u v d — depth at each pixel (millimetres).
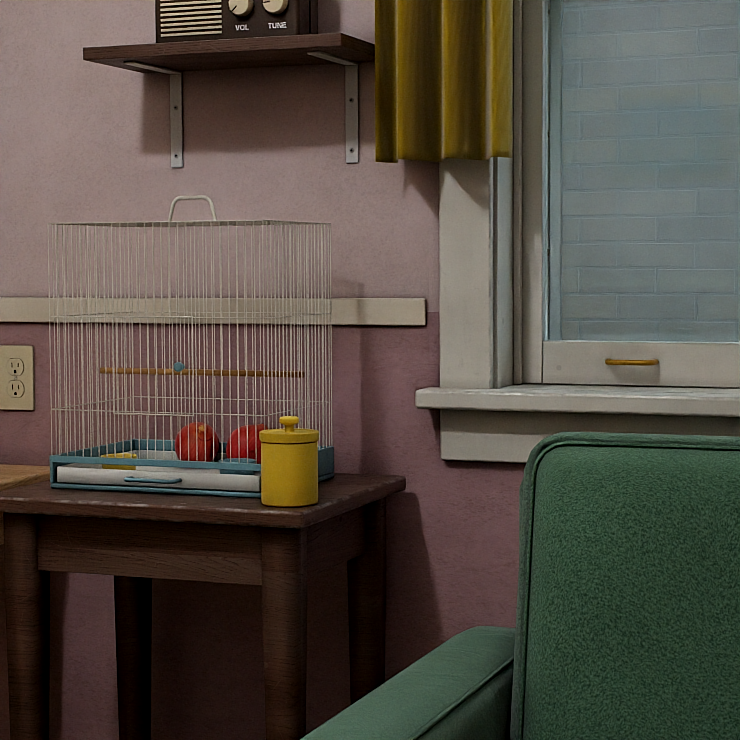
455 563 2680
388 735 1781
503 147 2502
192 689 2865
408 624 2715
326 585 2763
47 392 2933
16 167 2929
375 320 2695
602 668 2004
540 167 2694
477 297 2620
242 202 2777
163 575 2407
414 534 2702
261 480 2352
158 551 2408
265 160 2758
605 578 2012
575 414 2576
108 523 2435
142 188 2843
